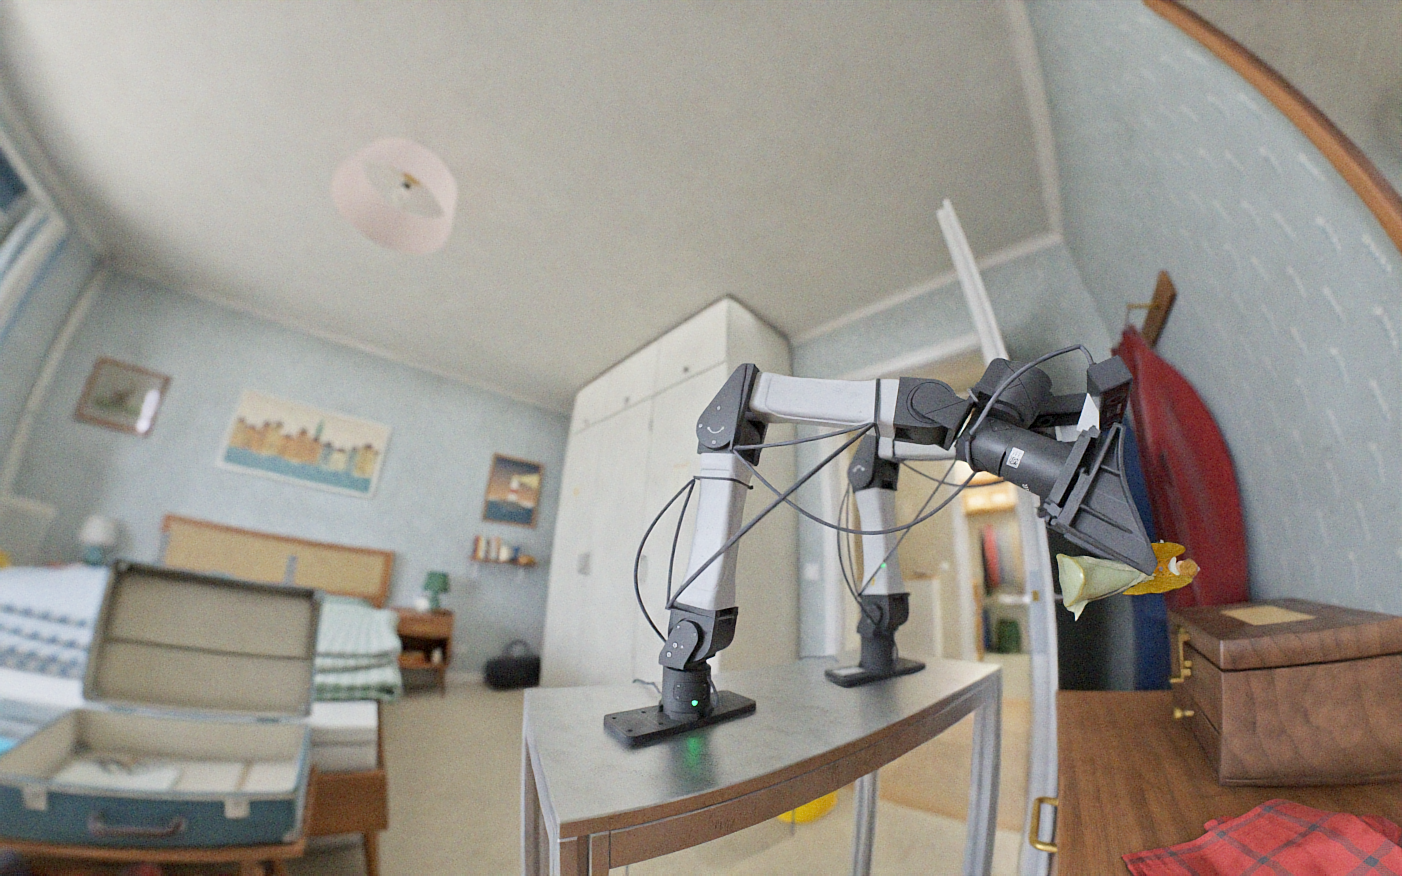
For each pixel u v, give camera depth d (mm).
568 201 1399
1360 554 171
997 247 1470
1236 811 112
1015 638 3396
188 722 418
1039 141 964
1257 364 352
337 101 834
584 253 1687
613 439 2446
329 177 1106
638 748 333
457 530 2667
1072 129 735
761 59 884
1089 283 1155
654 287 1926
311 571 1853
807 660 714
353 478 2188
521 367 2776
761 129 1108
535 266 1758
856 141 1116
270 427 1831
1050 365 1285
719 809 265
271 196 1105
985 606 3848
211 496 1513
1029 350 1356
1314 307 210
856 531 394
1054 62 620
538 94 968
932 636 2464
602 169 1264
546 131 1099
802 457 2080
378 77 803
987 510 4075
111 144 560
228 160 878
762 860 969
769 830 1136
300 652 696
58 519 792
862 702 466
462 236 1532
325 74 737
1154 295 642
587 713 410
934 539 2819
